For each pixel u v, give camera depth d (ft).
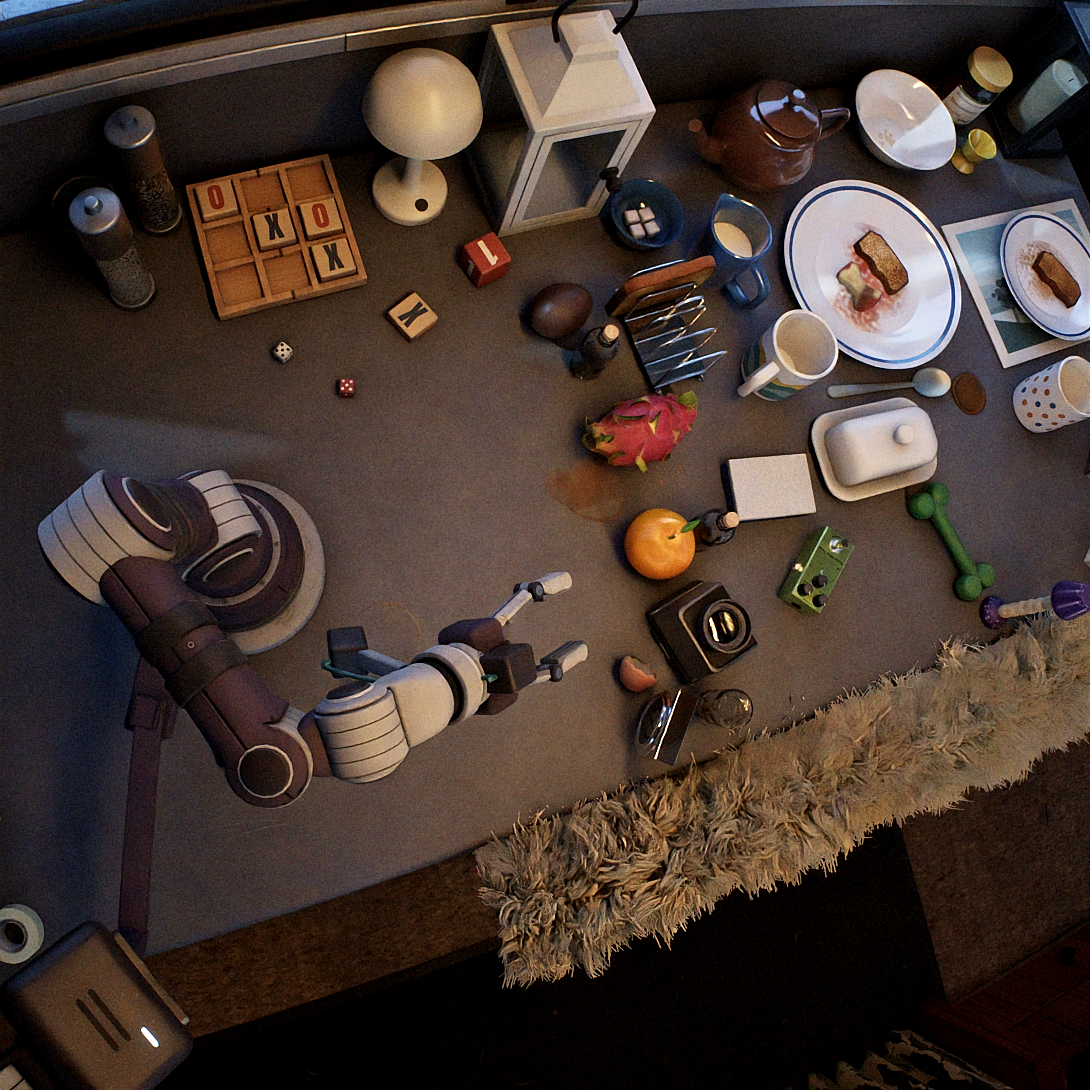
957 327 3.670
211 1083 4.770
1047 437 3.691
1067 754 6.310
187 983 4.854
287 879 2.794
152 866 2.711
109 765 2.730
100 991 1.365
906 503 3.476
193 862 2.740
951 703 3.239
